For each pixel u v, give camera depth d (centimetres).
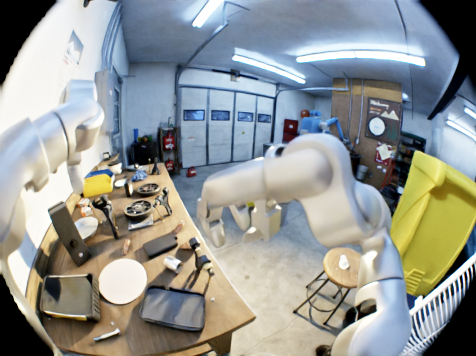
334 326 67.0
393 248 11.2
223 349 44.0
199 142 388.5
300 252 150.4
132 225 47.0
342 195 9.4
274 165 12.3
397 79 151.2
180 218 56.9
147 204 56.9
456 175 23.8
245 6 102.0
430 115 166.7
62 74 27.2
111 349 9.3
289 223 200.5
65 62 25.3
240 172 14.7
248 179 14.4
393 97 185.4
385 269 9.7
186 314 22.9
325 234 10.4
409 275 55.7
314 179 10.1
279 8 98.7
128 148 296.8
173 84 303.5
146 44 168.6
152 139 307.3
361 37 99.9
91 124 10.6
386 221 13.2
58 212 20.6
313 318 78.8
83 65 46.1
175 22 125.2
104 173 74.0
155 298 24.8
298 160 10.7
